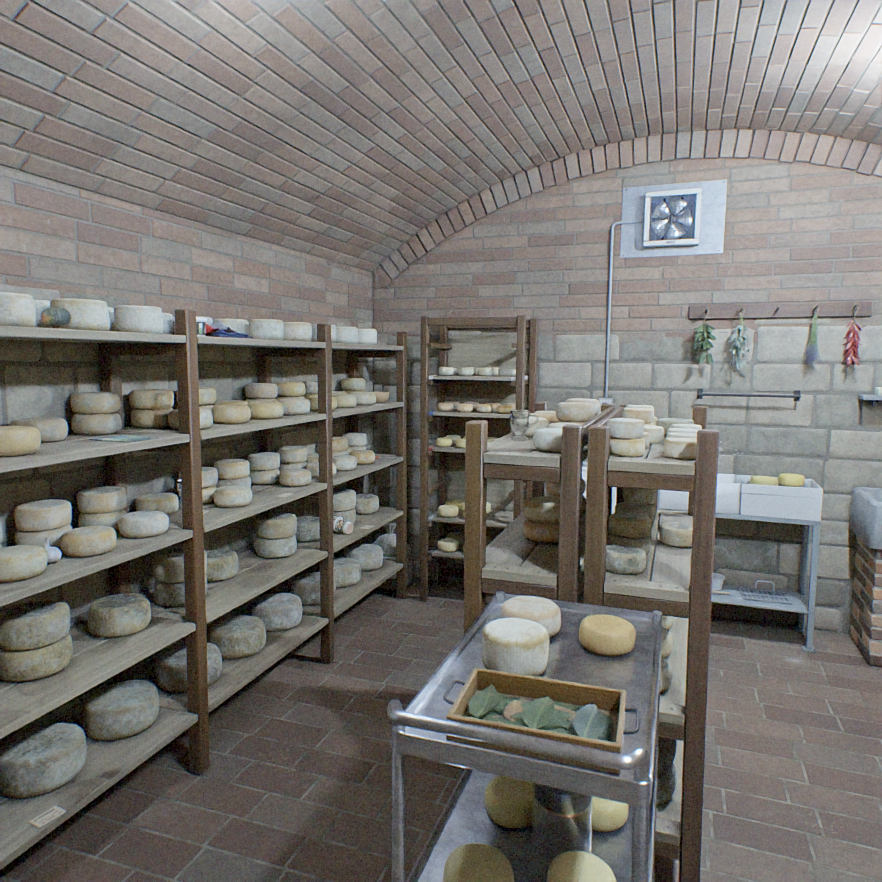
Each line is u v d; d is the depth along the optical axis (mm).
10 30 1782
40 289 2260
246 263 3291
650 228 4994
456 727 1113
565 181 4117
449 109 3103
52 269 2300
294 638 3160
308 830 2246
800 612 3644
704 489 1770
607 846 1471
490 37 2596
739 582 4044
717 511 3726
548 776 1128
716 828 2279
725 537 4044
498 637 1464
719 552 4064
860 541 3724
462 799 1617
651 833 1480
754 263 3846
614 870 1404
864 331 3704
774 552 3966
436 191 4000
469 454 1973
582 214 4120
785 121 3577
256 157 2808
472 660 1551
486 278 4356
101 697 2387
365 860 2117
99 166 2360
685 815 1877
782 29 2644
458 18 2424
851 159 3632
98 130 2226
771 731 2868
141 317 2217
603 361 4171
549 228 4192
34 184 2231
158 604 2629
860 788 2506
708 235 3902
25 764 2016
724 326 3926
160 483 2811
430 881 1369
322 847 2170
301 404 3176
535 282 4255
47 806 2002
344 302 4246
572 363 4232
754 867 2113
